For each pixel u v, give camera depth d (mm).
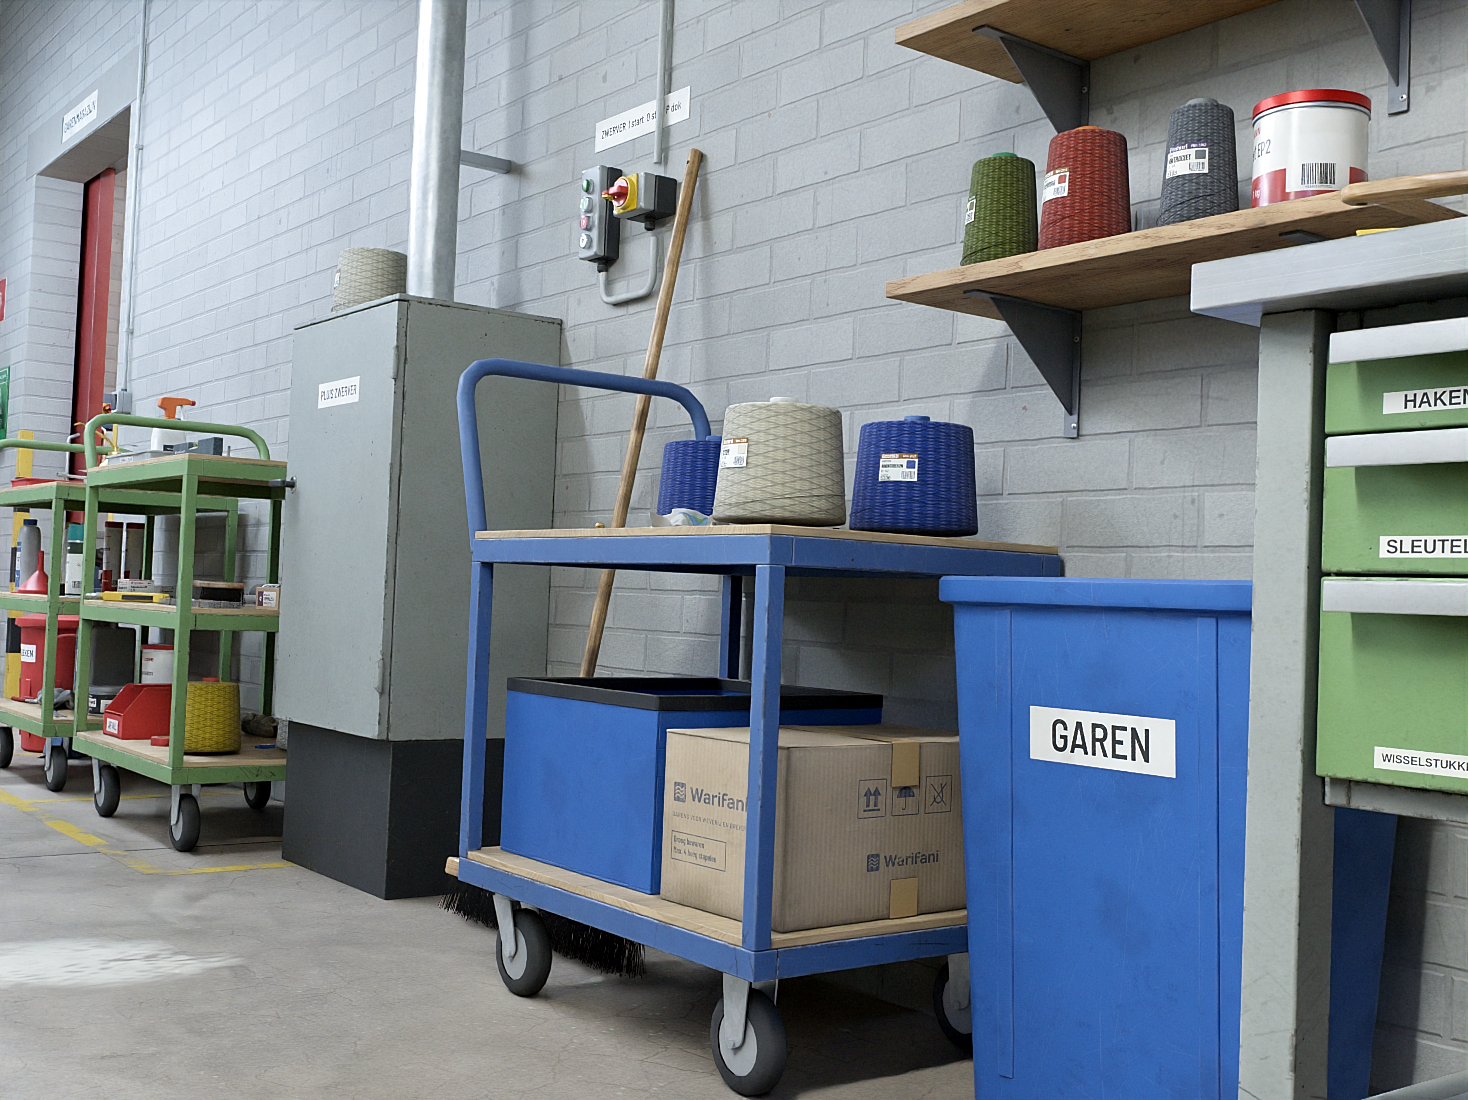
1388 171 1795
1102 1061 1732
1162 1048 1668
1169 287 1962
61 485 4264
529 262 3351
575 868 2216
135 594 3830
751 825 1826
